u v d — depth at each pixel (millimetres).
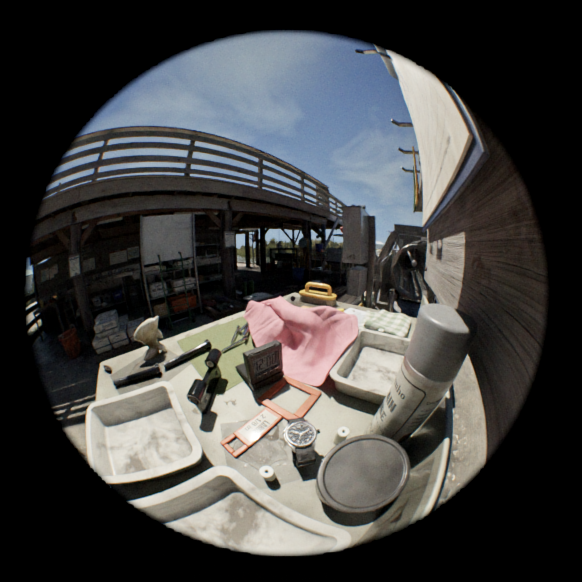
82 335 1254
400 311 1103
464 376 821
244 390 264
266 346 270
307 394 257
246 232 8709
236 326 488
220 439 157
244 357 247
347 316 406
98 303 2095
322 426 188
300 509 59
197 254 4692
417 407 90
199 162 1942
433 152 55
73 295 1526
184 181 1883
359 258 1002
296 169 3926
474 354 70
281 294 3879
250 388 270
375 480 58
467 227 103
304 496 79
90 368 778
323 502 66
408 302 1105
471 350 77
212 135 1874
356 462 85
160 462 82
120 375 212
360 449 98
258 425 187
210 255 5026
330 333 371
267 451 148
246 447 148
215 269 5321
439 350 80
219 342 418
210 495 62
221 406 221
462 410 508
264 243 6852
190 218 2253
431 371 84
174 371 284
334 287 4453
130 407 136
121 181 1054
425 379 87
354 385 217
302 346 359
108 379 181
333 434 171
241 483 76
